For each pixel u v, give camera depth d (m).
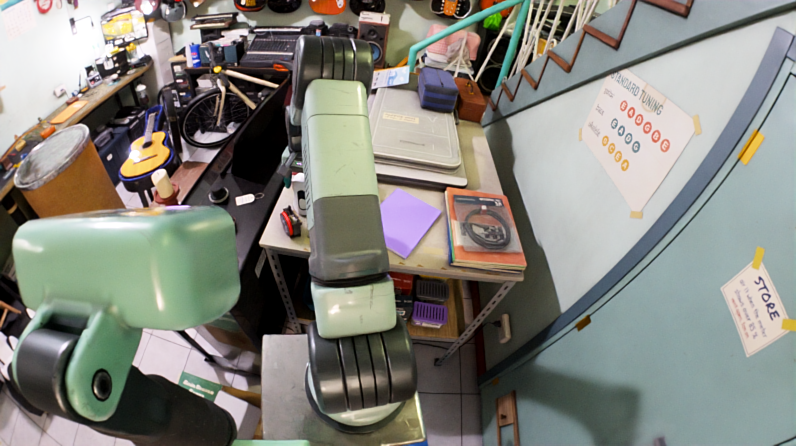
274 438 0.354
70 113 1.400
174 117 1.341
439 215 0.982
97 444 0.784
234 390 1.045
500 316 1.336
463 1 2.012
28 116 1.171
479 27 2.217
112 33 1.779
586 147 0.901
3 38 0.685
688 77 0.454
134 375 0.072
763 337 0.232
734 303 0.315
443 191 1.068
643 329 0.547
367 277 0.302
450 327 1.256
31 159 0.902
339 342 0.298
